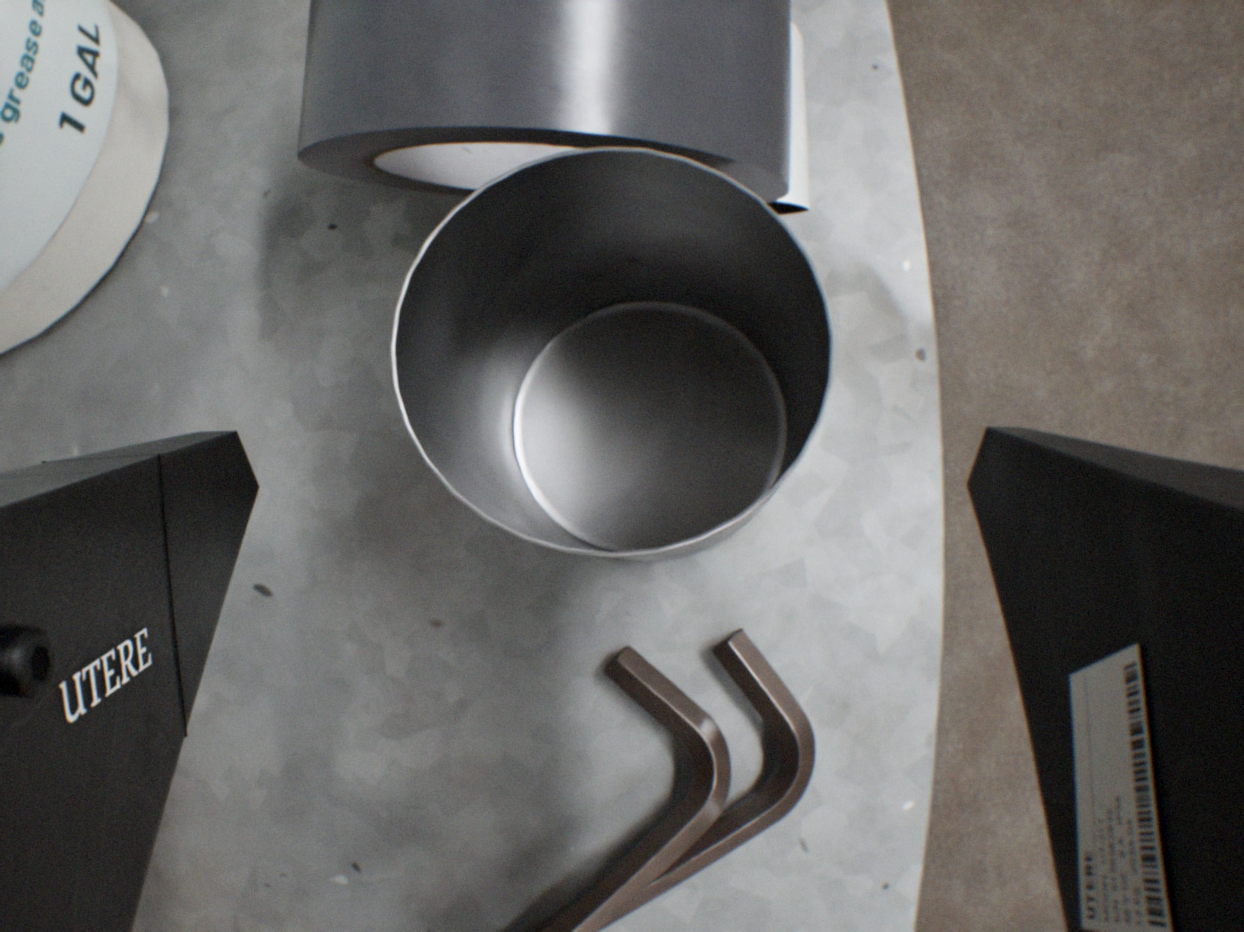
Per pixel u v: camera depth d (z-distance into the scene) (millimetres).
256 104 313
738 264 208
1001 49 1015
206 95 319
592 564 277
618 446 274
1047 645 91
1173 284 951
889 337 257
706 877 262
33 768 80
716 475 266
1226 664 59
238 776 302
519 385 280
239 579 305
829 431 261
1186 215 949
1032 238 1001
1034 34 1004
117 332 322
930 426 253
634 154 171
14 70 237
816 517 261
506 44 174
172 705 109
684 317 270
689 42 175
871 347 258
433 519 290
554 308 258
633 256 234
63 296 311
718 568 267
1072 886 80
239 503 129
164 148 315
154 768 104
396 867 287
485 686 283
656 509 270
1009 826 975
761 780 260
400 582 291
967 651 1005
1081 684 82
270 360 306
